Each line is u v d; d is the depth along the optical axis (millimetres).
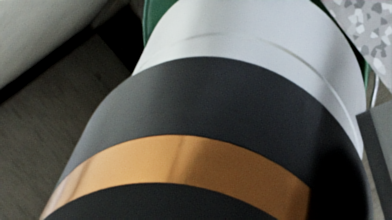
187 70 91
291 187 81
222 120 84
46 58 1114
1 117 989
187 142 81
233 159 80
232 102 86
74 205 76
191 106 85
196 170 77
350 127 105
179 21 107
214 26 103
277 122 87
